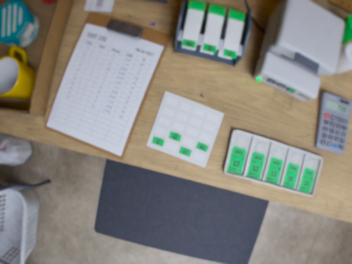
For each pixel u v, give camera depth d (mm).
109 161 1490
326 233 1553
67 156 1494
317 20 384
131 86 539
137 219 1548
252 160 561
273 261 1590
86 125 555
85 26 513
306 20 385
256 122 551
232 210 1528
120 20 511
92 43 521
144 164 572
